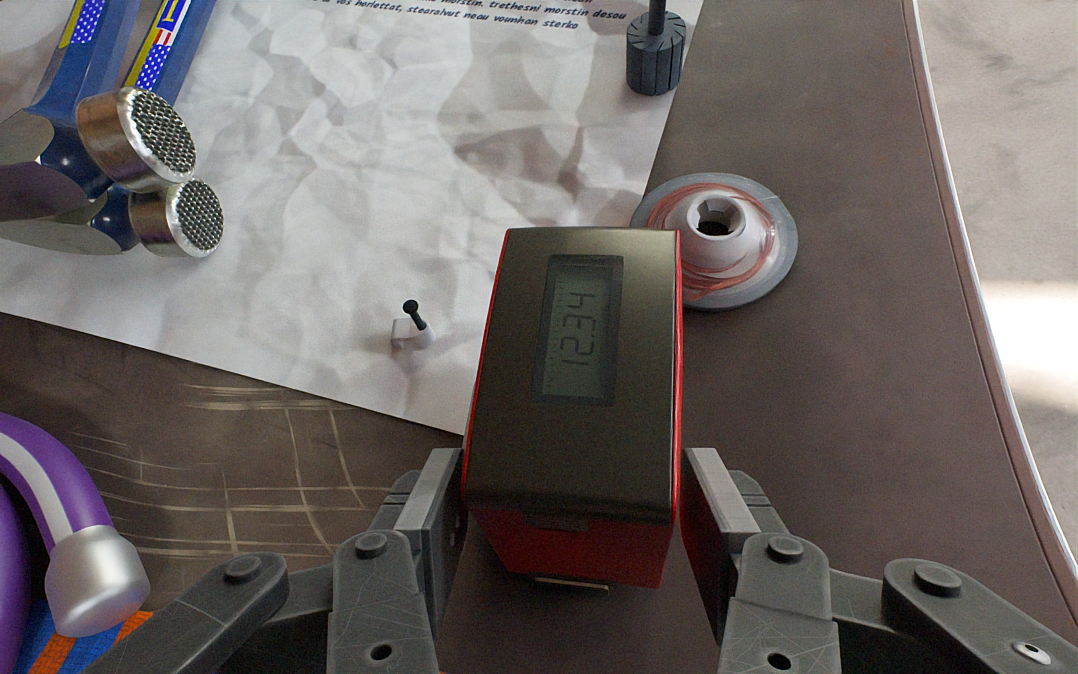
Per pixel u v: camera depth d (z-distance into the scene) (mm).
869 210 216
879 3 258
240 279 238
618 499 114
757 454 184
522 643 170
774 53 255
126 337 232
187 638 85
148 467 209
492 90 265
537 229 147
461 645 172
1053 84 1374
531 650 169
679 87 253
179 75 275
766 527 115
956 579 90
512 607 174
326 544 189
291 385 214
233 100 284
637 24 241
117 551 180
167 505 201
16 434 203
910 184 218
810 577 93
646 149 239
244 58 296
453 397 203
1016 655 80
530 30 279
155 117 207
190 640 85
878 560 168
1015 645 81
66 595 171
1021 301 1173
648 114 247
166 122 210
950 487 173
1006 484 172
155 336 231
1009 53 1427
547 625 171
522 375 125
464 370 207
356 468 199
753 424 188
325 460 202
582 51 268
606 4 279
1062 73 1382
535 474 117
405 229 238
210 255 245
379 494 194
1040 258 1206
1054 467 1044
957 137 1352
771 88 247
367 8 301
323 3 307
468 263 227
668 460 115
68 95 227
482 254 228
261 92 284
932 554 167
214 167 266
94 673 81
